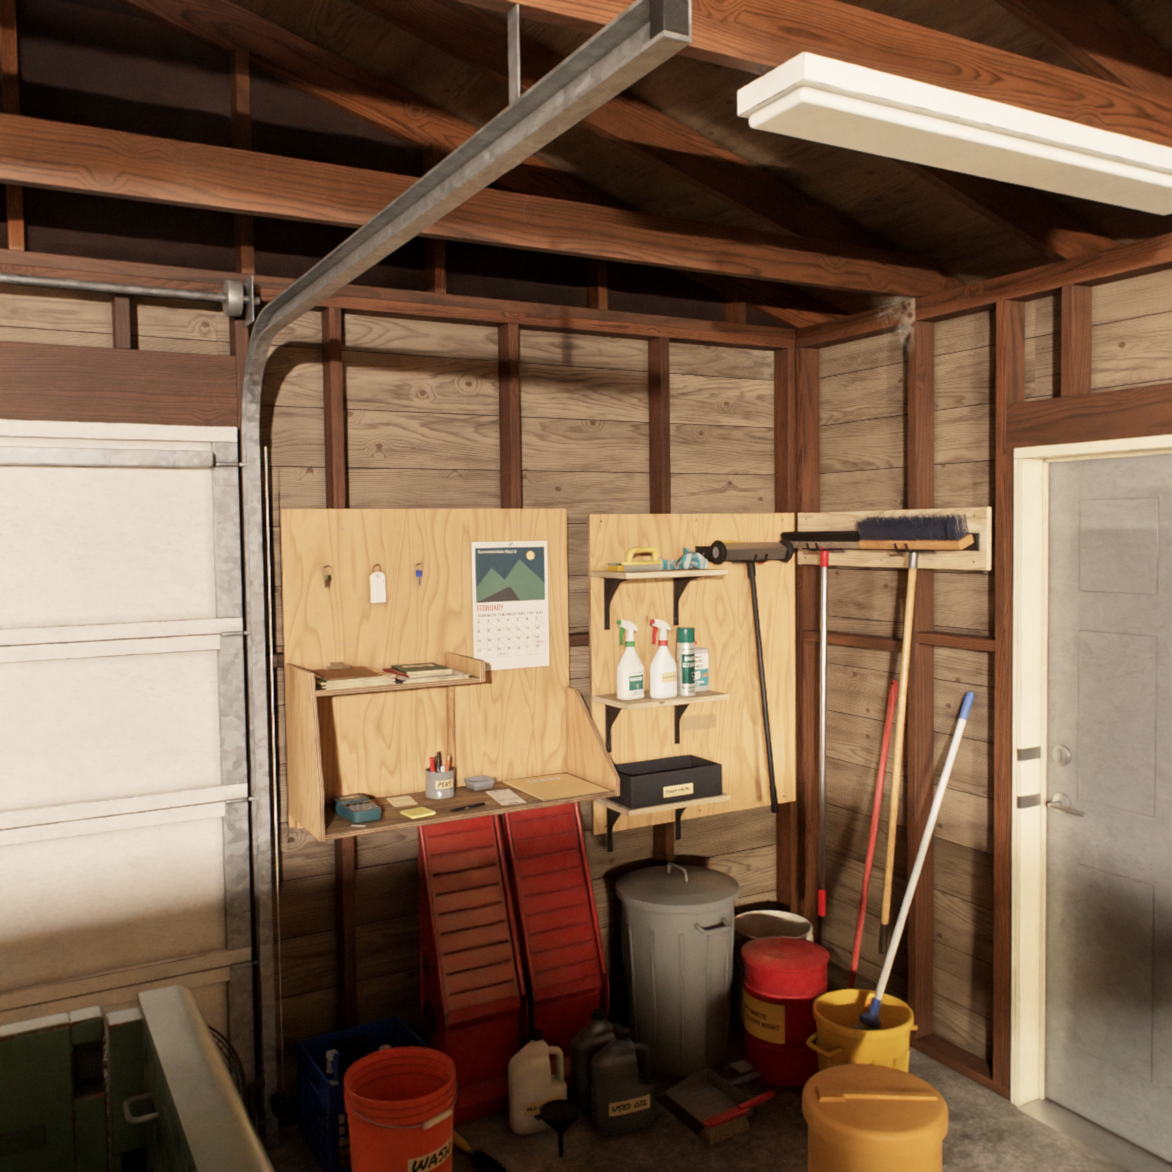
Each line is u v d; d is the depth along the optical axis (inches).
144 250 124.59
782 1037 140.32
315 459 135.03
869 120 74.22
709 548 159.09
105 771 120.52
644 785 144.93
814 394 167.36
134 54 123.36
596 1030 135.46
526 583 145.14
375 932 140.97
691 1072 143.55
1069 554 130.78
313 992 137.24
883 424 156.23
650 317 154.12
